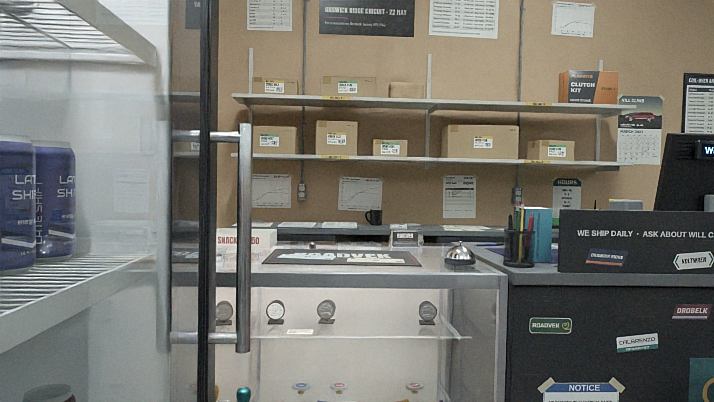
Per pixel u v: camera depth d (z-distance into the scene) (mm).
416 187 3278
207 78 731
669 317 1312
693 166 1622
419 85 2983
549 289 1292
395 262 1355
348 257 1432
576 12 3294
